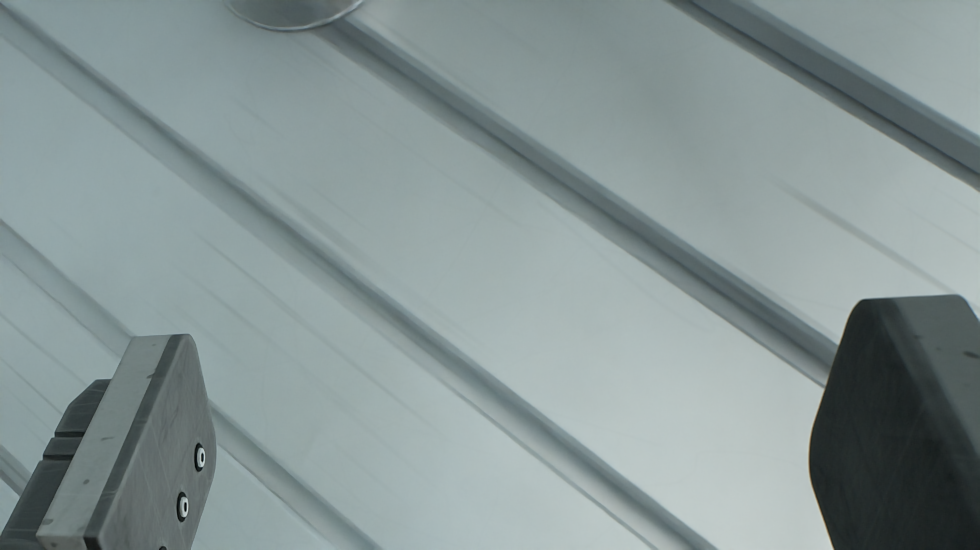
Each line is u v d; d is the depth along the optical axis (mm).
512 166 277
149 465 97
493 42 269
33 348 314
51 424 311
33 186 316
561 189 273
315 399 283
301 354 284
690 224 251
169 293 299
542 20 265
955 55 233
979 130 231
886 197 237
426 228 273
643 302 254
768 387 244
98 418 98
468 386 280
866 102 247
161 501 101
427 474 272
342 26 290
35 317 314
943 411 71
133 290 303
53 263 312
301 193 286
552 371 261
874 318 81
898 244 236
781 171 245
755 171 247
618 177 257
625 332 256
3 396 317
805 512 241
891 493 77
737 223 248
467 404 269
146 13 304
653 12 255
